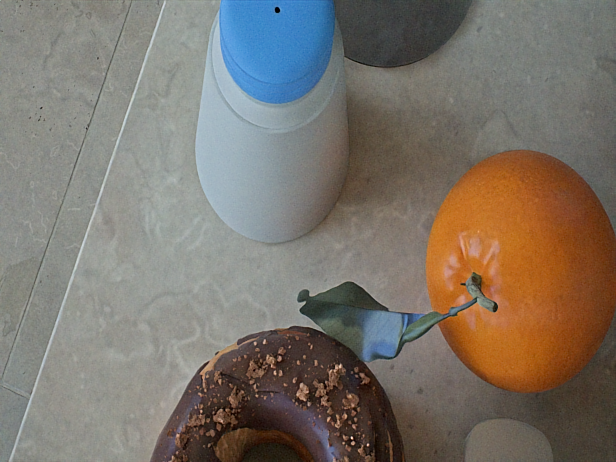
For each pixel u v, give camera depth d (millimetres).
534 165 483
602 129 548
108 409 515
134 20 1538
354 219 537
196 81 552
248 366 473
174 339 523
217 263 531
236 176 495
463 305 460
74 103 1510
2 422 1412
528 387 483
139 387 518
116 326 524
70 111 1507
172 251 533
